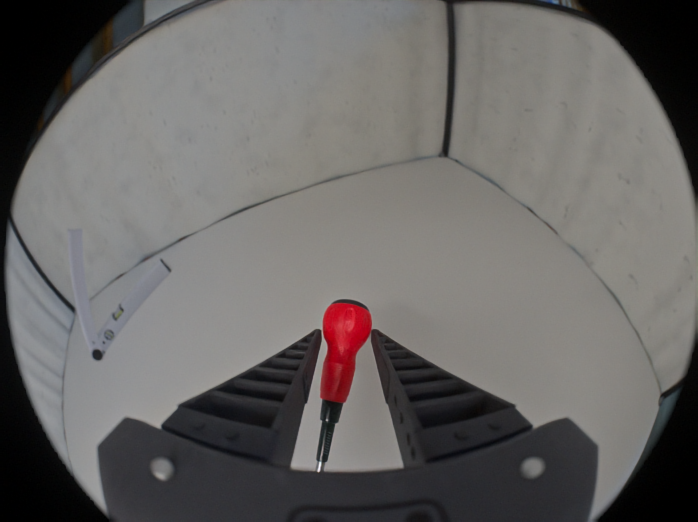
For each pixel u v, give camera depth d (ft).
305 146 1.996
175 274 1.654
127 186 1.294
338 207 2.012
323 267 1.554
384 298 1.353
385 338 0.493
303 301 1.384
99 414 0.669
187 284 1.560
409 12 1.150
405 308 1.295
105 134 0.808
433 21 1.258
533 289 1.263
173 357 1.134
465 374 0.996
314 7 0.949
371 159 2.420
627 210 0.742
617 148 0.619
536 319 1.118
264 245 1.764
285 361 0.352
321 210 2.005
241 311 1.363
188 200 1.768
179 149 1.410
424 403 0.226
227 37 0.899
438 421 0.226
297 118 1.753
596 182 0.977
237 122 1.552
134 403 0.855
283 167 2.056
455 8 1.046
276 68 1.316
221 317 1.338
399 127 2.220
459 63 1.641
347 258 1.590
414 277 1.435
